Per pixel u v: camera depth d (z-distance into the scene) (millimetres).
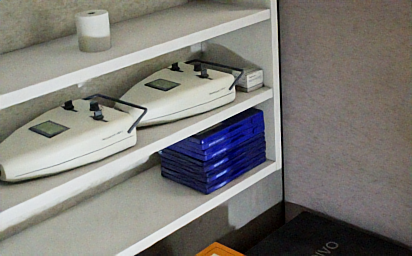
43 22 1072
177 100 1104
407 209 1423
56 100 1119
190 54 1342
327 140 1530
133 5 1207
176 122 1116
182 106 1112
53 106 1117
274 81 1245
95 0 1141
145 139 1055
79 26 987
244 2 1240
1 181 946
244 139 1236
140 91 1140
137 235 1073
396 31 1321
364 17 1366
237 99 1204
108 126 985
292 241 1483
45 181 935
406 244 1451
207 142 1161
